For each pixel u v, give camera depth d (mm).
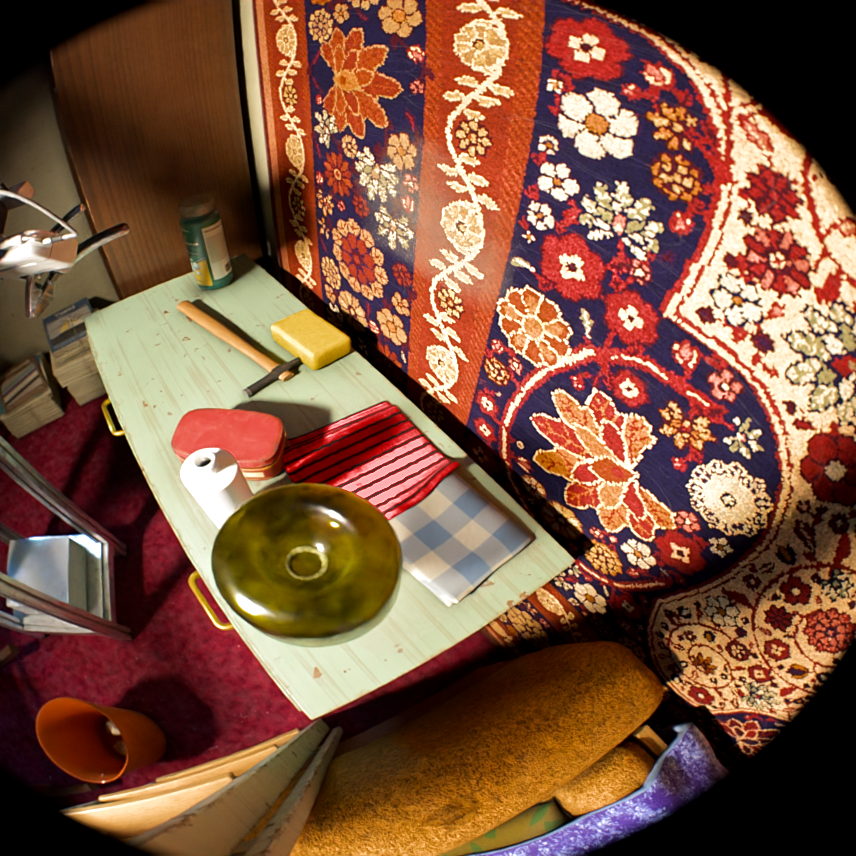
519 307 447
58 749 691
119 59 437
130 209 708
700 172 209
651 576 481
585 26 178
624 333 354
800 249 179
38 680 1000
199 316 745
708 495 356
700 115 176
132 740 750
